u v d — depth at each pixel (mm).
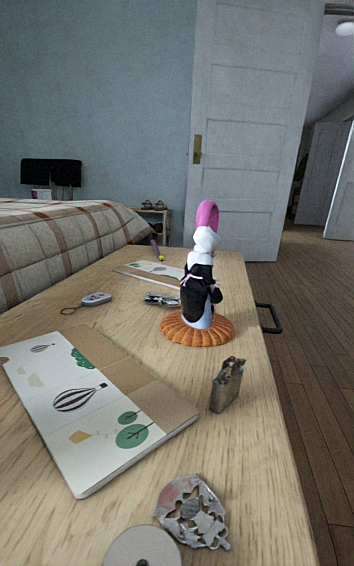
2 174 2628
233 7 1726
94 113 2296
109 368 289
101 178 2501
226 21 1752
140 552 134
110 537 153
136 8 1977
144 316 423
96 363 297
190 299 349
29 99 2330
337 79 3997
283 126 2053
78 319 405
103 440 205
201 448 210
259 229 2362
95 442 203
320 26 1817
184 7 1935
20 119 2405
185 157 2324
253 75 1894
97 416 227
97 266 674
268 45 1835
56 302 460
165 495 174
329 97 4761
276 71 1901
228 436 221
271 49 1846
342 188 3595
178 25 1982
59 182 2447
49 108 2334
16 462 193
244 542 153
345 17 2520
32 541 149
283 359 1051
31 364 290
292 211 6459
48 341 335
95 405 239
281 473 193
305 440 706
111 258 754
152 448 204
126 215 1019
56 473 187
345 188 3590
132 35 2046
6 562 137
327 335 1242
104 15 2022
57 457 191
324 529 514
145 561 131
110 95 2226
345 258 2771
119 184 2497
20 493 173
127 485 181
